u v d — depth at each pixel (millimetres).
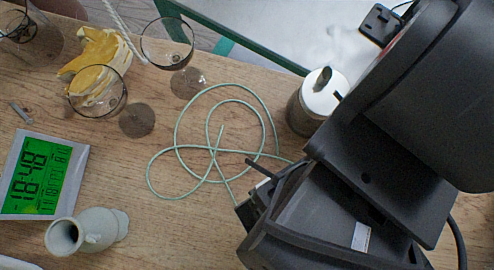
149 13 1523
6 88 494
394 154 141
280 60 648
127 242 444
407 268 124
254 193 257
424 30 103
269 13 645
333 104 371
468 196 454
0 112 485
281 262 127
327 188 143
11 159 378
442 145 107
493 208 450
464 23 95
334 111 143
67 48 507
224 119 480
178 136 475
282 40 632
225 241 443
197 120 480
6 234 447
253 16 643
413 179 137
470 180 110
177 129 478
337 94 159
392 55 107
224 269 435
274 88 490
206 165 466
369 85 119
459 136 102
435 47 97
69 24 516
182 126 478
